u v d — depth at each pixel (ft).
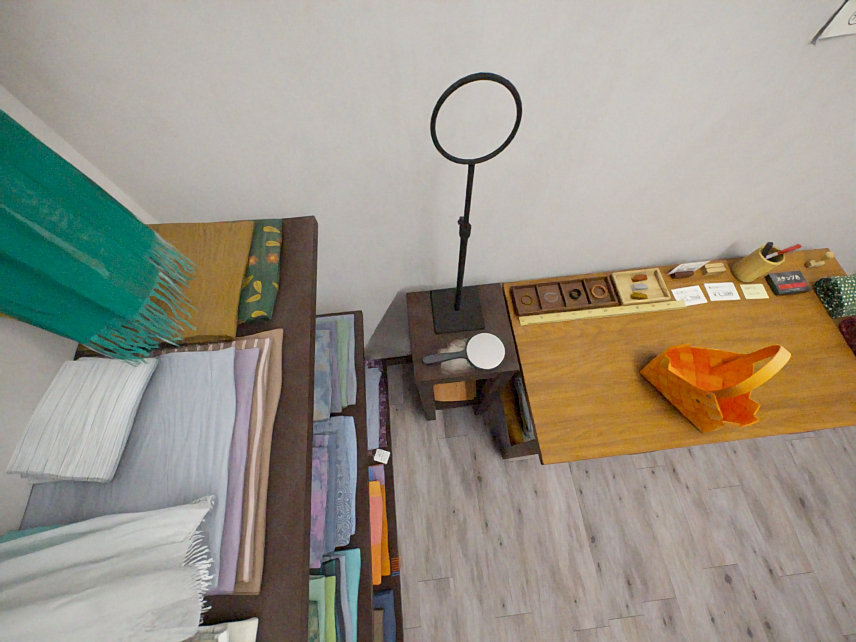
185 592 1.007
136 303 0.978
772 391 2.997
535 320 3.288
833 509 4.785
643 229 3.007
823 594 4.407
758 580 4.474
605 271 3.637
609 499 4.872
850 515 4.753
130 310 0.966
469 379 3.168
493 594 4.454
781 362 2.126
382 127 1.846
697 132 2.117
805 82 1.892
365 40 1.471
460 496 4.914
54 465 1.196
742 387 2.185
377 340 4.700
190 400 1.380
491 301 3.203
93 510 1.226
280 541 1.294
